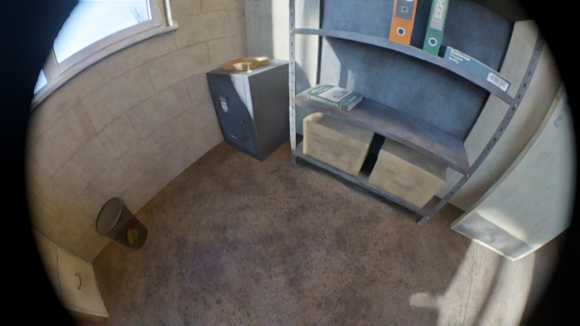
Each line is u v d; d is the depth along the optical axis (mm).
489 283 488
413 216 925
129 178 764
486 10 230
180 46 721
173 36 644
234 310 571
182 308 524
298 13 788
